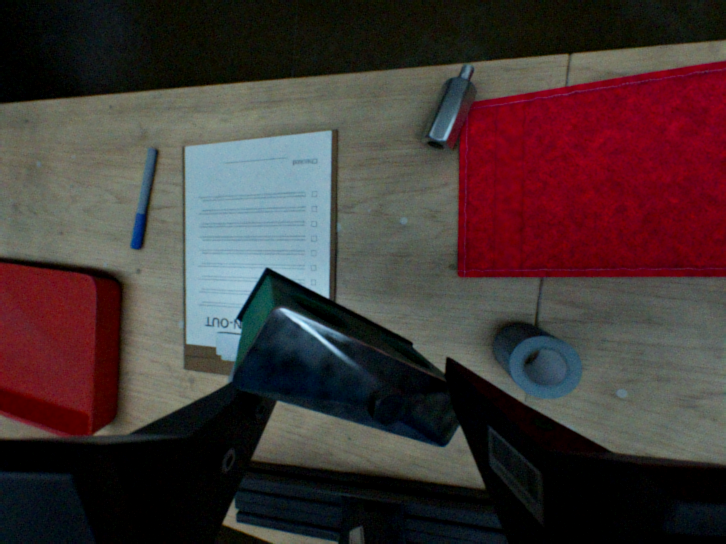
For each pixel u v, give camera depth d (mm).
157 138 371
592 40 1024
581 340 255
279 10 1337
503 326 272
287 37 1332
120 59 1600
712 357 232
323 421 324
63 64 1717
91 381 363
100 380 376
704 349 233
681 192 230
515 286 268
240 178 336
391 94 291
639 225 238
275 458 343
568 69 252
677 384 238
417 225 289
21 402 436
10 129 446
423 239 288
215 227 347
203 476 70
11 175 449
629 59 239
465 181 272
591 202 246
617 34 1005
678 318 237
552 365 236
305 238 317
